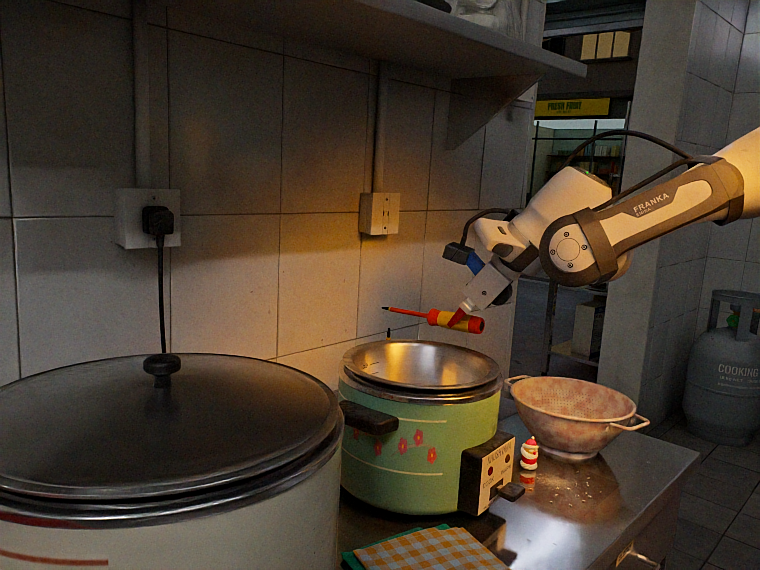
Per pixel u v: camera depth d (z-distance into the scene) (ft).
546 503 3.127
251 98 3.169
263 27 3.040
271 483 1.631
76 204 2.620
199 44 2.914
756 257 9.532
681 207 2.608
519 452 3.679
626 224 2.692
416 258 4.402
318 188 3.604
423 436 2.758
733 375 8.622
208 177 3.058
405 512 2.838
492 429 2.960
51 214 2.555
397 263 4.253
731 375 8.632
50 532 1.459
